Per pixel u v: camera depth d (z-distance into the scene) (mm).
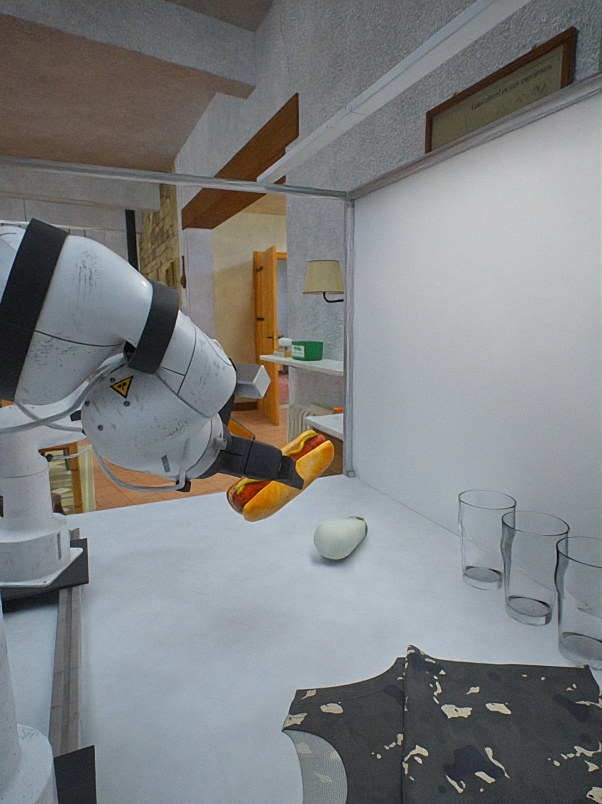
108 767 516
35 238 315
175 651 695
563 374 791
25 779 379
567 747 532
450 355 1031
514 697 602
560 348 793
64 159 6093
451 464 1054
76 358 339
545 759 518
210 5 3124
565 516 808
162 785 495
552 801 473
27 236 313
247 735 554
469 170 942
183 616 777
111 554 984
